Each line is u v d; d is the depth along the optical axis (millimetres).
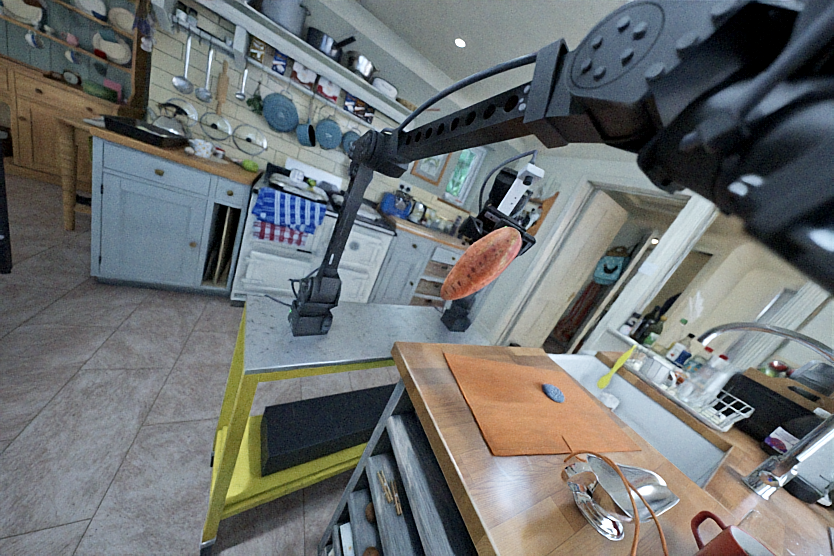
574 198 2334
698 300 1623
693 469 980
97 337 1205
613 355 1350
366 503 729
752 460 868
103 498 780
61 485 770
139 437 941
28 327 1123
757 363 1321
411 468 547
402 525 583
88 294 1391
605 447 595
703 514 435
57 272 1437
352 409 1053
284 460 828
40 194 2022
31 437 833
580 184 2311
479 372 666
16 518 689
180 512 817
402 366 592
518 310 2742
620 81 150
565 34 1246
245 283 1677
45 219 1787
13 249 1457
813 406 957
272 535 854
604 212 2552
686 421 1017
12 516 689
